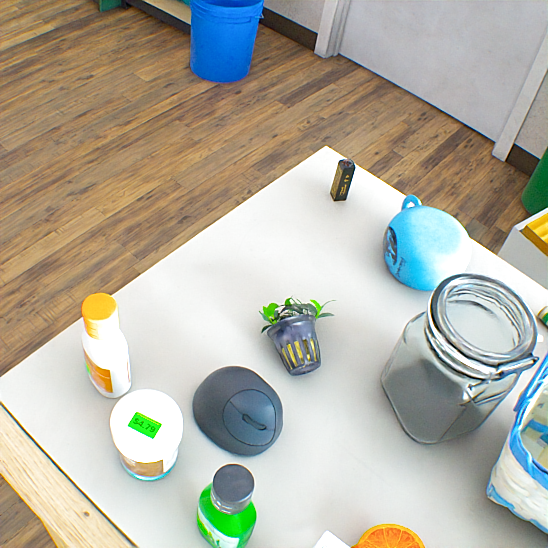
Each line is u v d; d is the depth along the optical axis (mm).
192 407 609
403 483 592
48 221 1944
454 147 2520
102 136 2252
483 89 2485
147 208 2042
